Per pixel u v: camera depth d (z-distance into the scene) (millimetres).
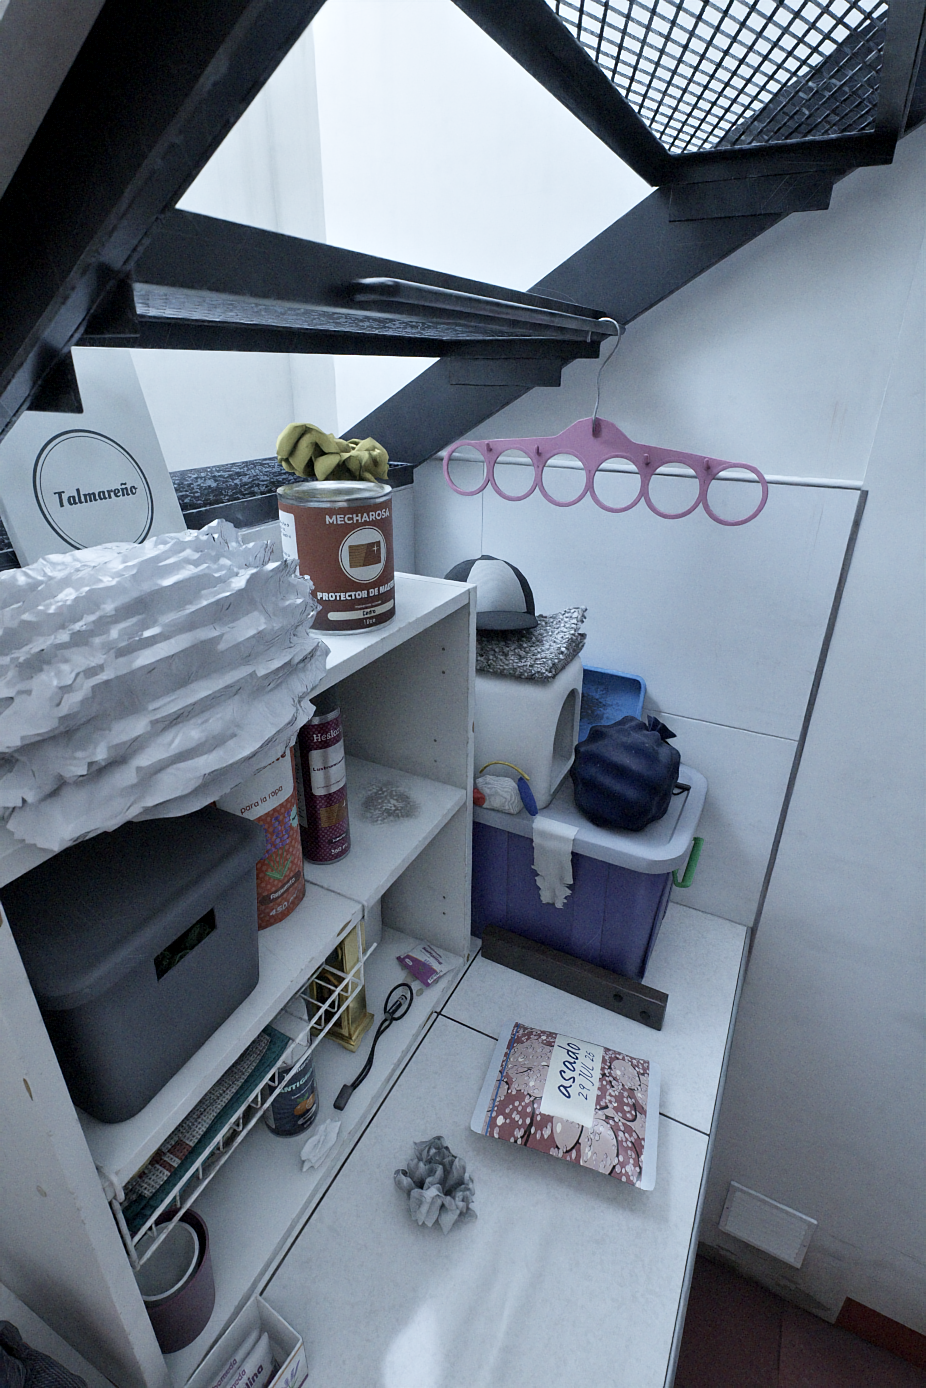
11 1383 475
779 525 907
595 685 1108
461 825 964
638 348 910
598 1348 657
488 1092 829
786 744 1012
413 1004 987
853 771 982
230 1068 669
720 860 1134
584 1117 777
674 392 910
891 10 445
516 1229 747
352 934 855
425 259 994
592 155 853
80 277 288
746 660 993
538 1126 779
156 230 283
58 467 581
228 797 635
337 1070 894
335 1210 762
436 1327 670
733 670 1007
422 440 1053
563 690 940
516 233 926
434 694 898
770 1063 1241
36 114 263
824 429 849
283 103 1843
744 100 768
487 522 1098
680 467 941
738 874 1128
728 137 751
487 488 1076
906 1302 1305
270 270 369
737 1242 1456
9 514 546
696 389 897
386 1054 915
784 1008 1184
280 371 2104
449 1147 825
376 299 427
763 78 754
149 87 258
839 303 797
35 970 445
